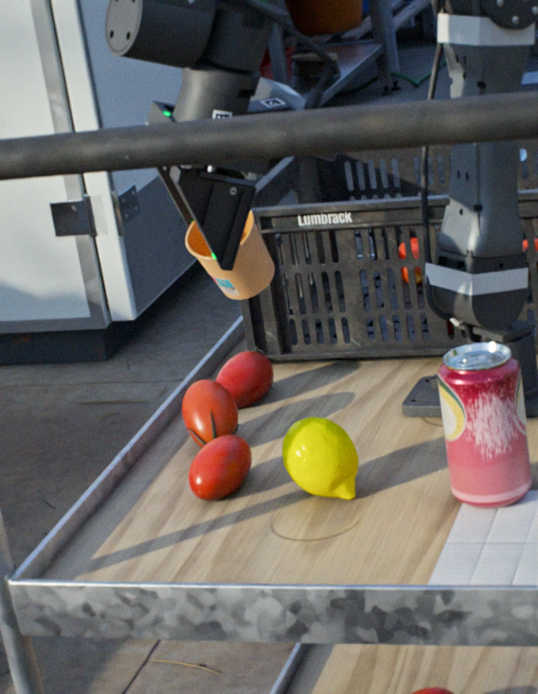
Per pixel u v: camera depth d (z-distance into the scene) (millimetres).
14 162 1036
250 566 1260
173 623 1223
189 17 1200
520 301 1437
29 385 3618
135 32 1185
